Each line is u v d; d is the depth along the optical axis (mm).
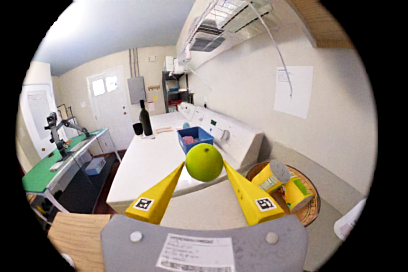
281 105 323
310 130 225
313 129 213
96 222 159
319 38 83
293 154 288
